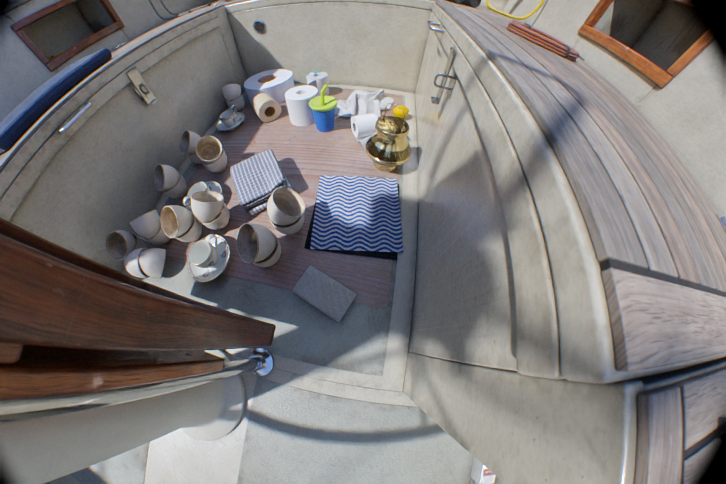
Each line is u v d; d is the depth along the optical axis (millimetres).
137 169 487
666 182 104
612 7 218
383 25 617
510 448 99
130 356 119
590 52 321
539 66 187
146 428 175
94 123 315
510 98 147
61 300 51
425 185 525
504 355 144
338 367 410
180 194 566
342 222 550
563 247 93
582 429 60
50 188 250
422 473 308
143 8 490
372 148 555
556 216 100
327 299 458
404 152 547
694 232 77
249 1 547
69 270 55
